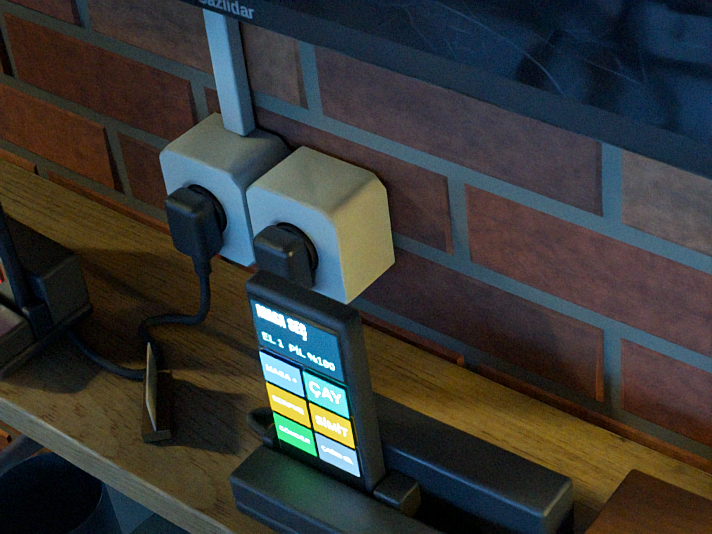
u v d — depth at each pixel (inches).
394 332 38.80
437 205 34.90
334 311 29.42
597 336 34.55
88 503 45.00
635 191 31.26
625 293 33.25
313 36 29.20
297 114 35.87
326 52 33.84
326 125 35.51
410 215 35.63
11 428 58.07
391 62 28.43
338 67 33.93
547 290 34.59
